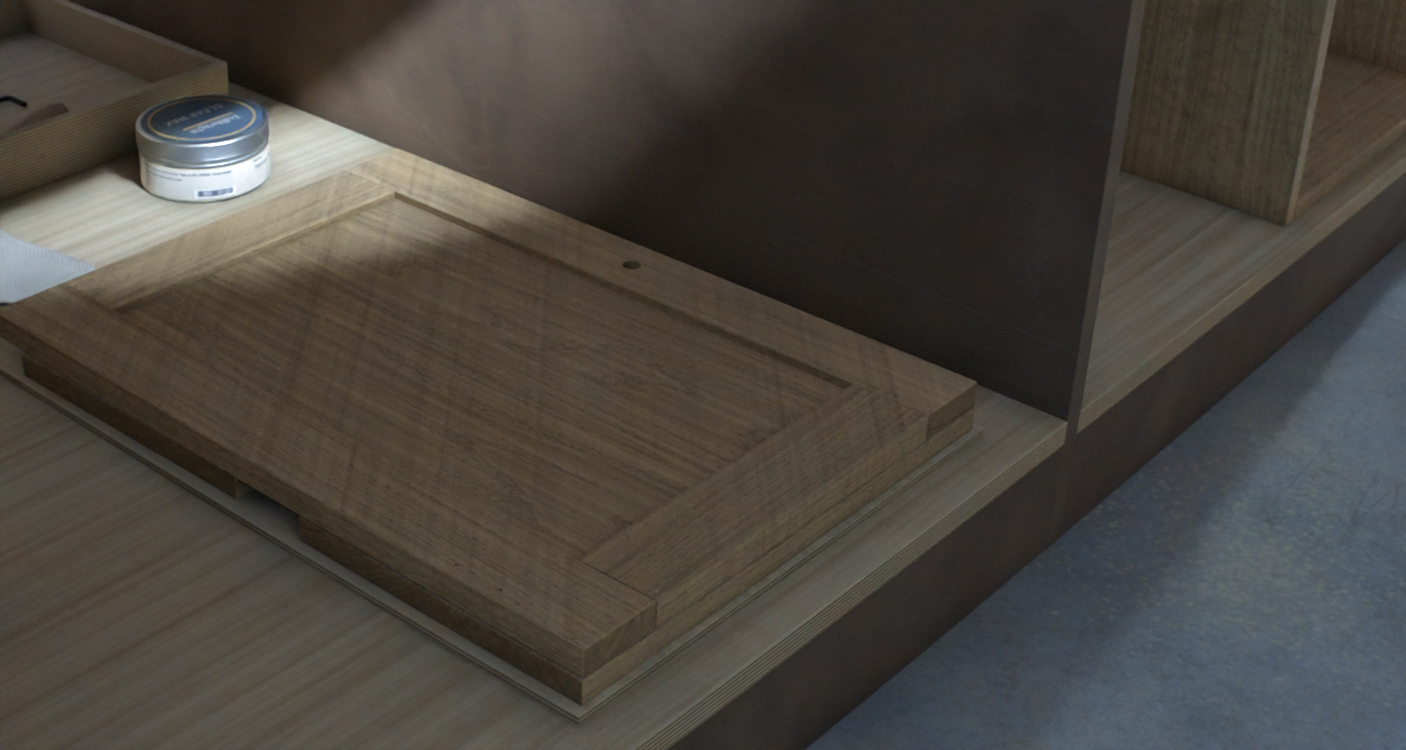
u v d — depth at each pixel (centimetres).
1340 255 160.0
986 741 111.9
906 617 115.0
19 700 95.4
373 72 155.2
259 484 108.6
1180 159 155.9
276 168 152.5
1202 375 142.1
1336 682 117.7
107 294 124.7
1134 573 127.2
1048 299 121.7
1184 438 142.5
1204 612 123.7
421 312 125.7
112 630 100.8
